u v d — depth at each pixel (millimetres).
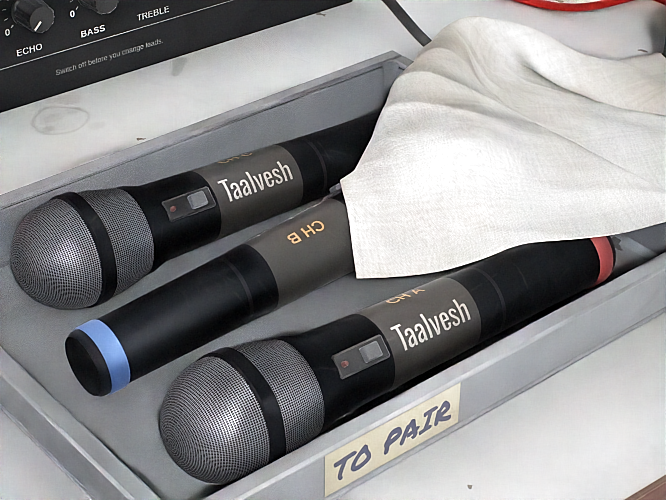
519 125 741
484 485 588
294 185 721
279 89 864
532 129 743
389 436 583
